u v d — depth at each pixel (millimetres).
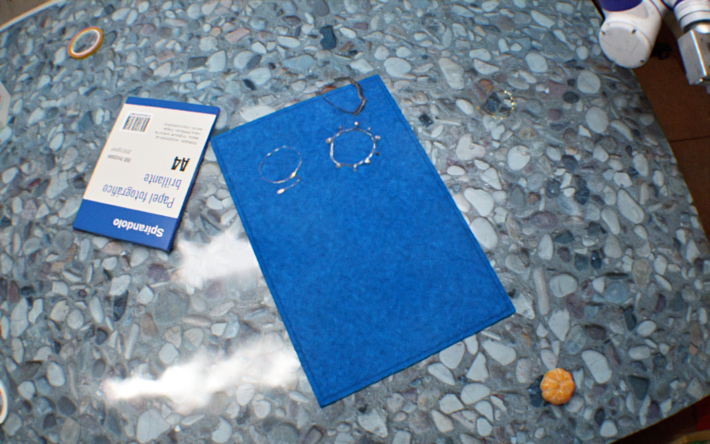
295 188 919
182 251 875
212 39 1057
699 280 870
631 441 1459
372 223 897
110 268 860
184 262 868
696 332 830
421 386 799
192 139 939
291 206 906
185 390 786
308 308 839
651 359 813
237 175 927
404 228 894
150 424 762
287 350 816
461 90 1013
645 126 1000
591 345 825
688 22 693
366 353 813
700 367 804
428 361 814
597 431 768
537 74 1037
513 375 806
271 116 976
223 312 837
